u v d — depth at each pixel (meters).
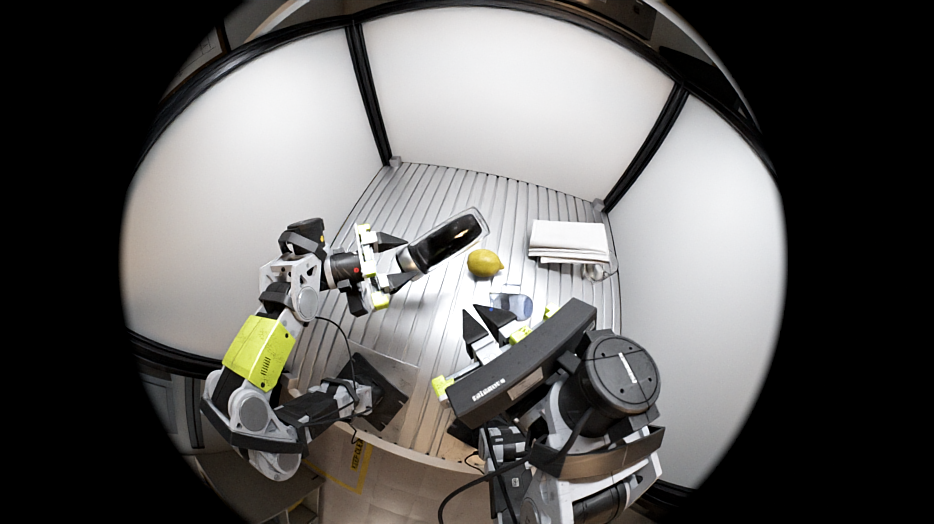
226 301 0.229
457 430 0.341
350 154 0.548
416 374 0.412
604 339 0.090
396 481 0.724
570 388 0.088
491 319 0.205
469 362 0.433
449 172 0.730
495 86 0.411
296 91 0.250
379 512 0.539
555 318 0.128
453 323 0.477
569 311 0.127
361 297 0.321
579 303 0.128
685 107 0.144
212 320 0.186
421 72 0.408
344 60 0.317
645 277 0.388
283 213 0.368
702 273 0.184
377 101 0.511
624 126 0.351
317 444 0.794
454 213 0.633
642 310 0.372
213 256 0.191
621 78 0.233
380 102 0.520
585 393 0.072
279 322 0.150
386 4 0.176
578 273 0.530
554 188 0.683
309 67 0.237
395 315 0.487
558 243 0.485
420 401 0.389
